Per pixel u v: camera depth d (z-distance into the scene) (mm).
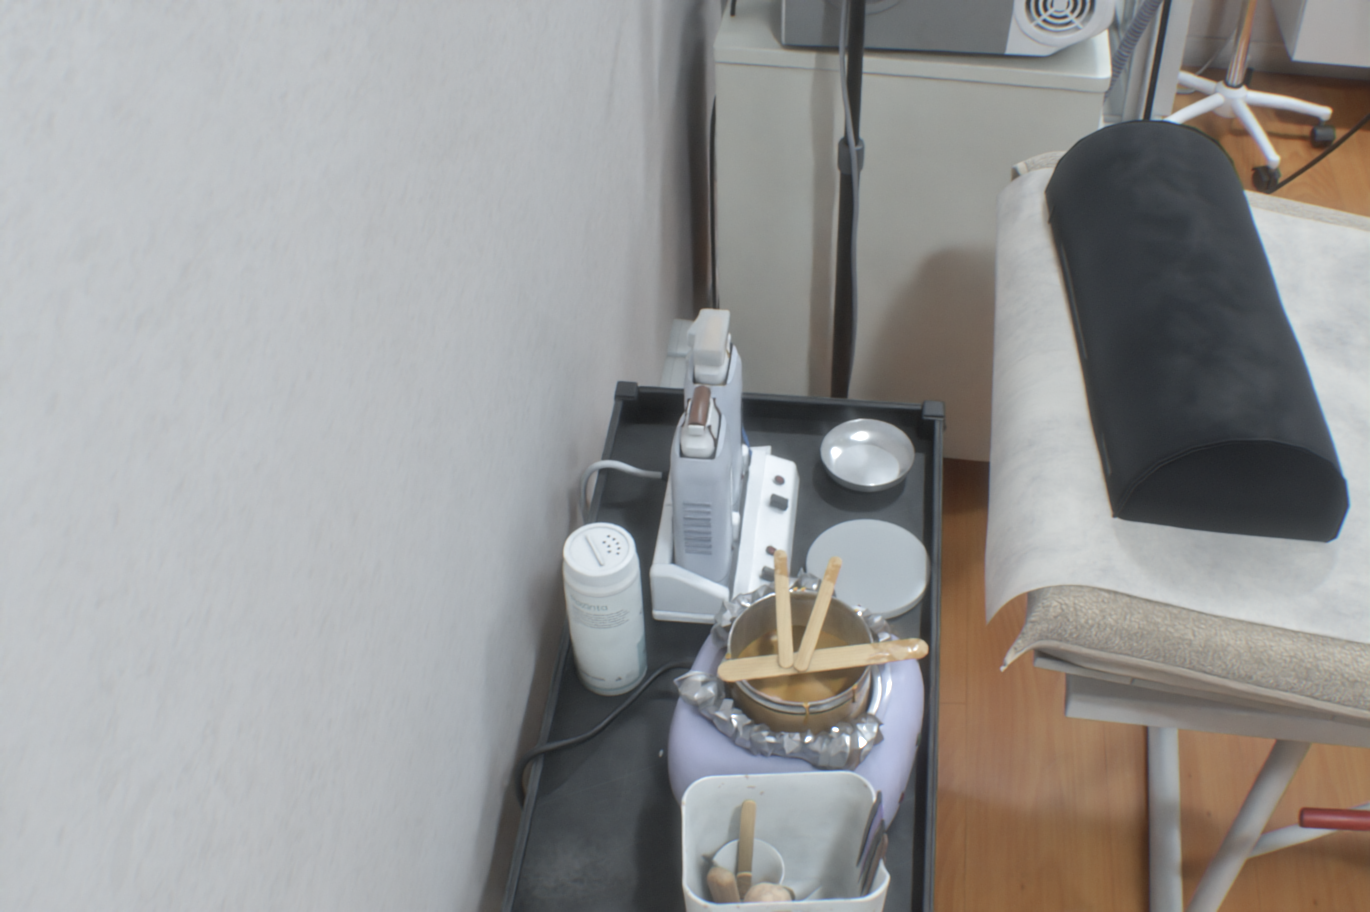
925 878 1100
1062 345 1404
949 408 2317
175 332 600
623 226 1702
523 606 1307
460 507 1075
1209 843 1971
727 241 2164
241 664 690
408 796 981
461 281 1036
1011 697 2147
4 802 485
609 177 1589
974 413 2316
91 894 549
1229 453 1193
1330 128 3093
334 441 802
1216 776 2045
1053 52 1895
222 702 669
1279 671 1194
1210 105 3053
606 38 1511
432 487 999
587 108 1440
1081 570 1209
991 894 1927
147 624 590
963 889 1933
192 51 592
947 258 2127
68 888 531
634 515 1395
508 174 1147
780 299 2222
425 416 972
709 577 1280
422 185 927
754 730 1076
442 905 1082
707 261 2611
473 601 1129
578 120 1401
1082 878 1940
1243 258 1363
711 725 1112
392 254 879
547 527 1390
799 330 2256
